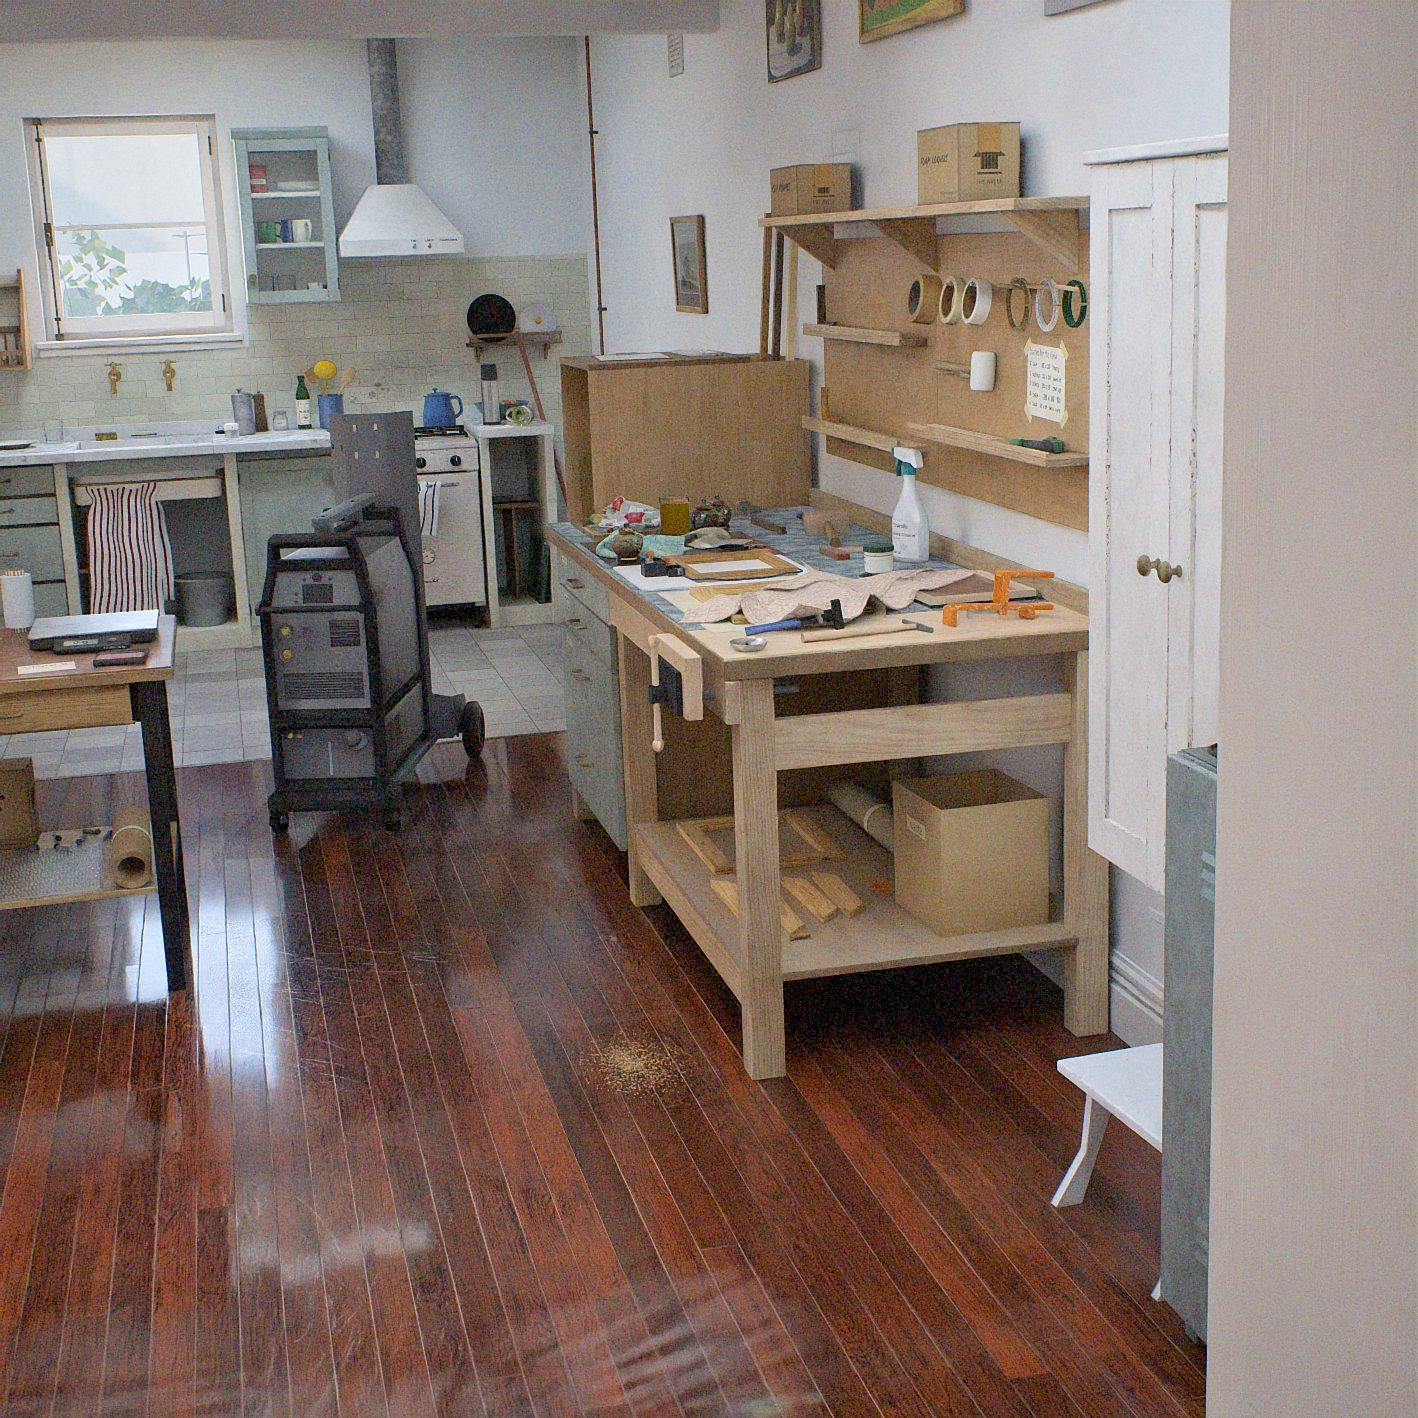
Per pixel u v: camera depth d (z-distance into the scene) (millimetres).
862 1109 3904
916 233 4832
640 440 5881
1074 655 4047
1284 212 304
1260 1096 337
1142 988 4082
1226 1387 359
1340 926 307
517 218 9259
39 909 5313
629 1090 4033
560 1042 4290
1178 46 3622
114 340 8925
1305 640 310
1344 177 288
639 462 5893
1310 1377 329
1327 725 305
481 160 9169
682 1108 3939
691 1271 3312
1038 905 4239
